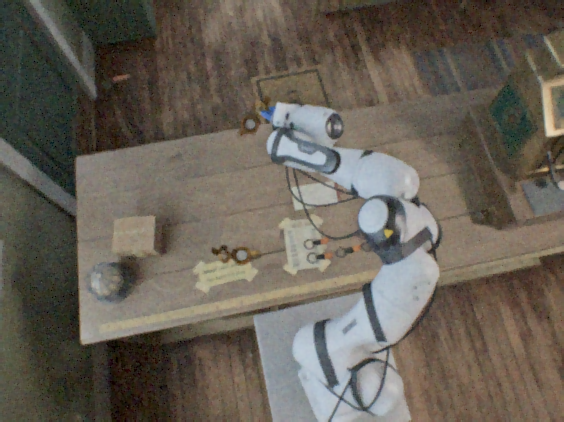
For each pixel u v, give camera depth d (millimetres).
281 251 1336
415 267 766
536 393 2041
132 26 2695
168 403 2004
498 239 1360
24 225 1567
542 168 1237
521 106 1194
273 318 1234
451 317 2171
